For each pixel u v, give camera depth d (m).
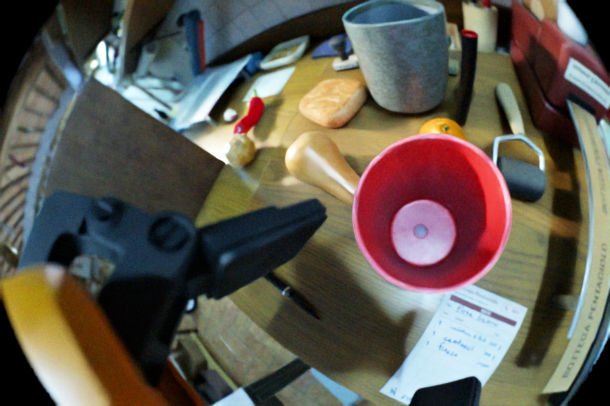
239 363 1.149
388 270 0.106
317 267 0.222
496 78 0.173
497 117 0.165
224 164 0.394
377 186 0.143
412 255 0.171
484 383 0.083
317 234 0.237
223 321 1.355
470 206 0.126
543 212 0.110
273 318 0.224
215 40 0.533
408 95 0.184
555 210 0.100
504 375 0.074
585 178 0.067
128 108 0.197
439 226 0.167
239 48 0.553
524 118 0.141
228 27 0.459
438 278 0.104
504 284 0.119
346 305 0.191
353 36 0.150
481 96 0.183
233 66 0.515
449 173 0.132
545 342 0.058
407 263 0.169
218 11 0.383
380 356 0.154
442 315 0.141
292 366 0.314
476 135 0.177
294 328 0.207
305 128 0.313
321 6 0.325
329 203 0.244
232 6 0.362
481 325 0.116
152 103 2.135
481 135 0.173
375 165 0.129
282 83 0.411
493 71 0.177
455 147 0.109
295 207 0.054
